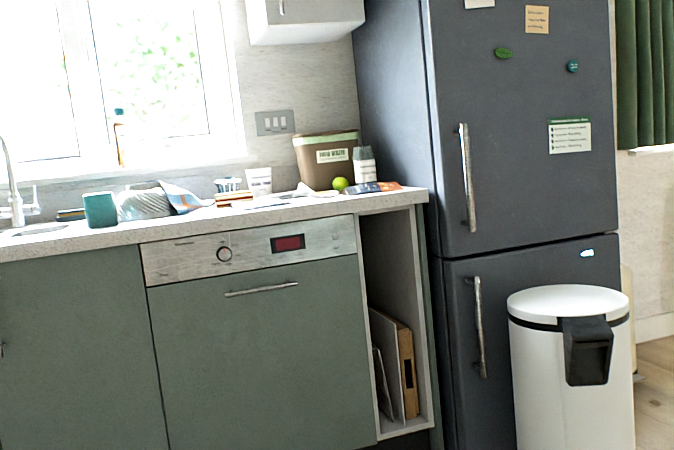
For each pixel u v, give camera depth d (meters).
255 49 2.190
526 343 1.552
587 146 1.834
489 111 1.727
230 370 1.680
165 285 1.607
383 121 2.069
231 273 1.665
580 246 1.863
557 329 1.485
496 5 1.703
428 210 1.826
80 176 2.037
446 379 1.872
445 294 1.814
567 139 1.811
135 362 1.602
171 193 1.813
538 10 1.742
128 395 1.605
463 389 1.787
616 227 1.897
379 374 1.947
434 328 1.905
